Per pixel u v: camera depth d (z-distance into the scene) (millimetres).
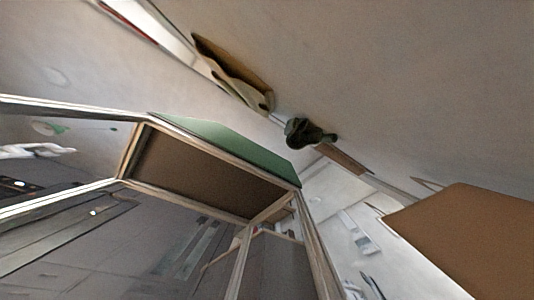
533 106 96
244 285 773
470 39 84
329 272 259
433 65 109
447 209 174
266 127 2101
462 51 91
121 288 1410
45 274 1230
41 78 1732
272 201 715
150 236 1949
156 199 2506
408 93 148
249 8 167
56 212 1621
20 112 231
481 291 117
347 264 2250
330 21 124
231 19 212
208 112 1974
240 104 1921
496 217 141
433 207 186
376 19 102
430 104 145
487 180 216
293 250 1058
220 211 733
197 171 607
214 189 665
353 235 2490
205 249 2207
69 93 1825
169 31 1062
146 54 1615
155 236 1983
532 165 142
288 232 1285
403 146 277
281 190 673
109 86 1787
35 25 1474
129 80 1753
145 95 1847
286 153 2348
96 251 1540
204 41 385
